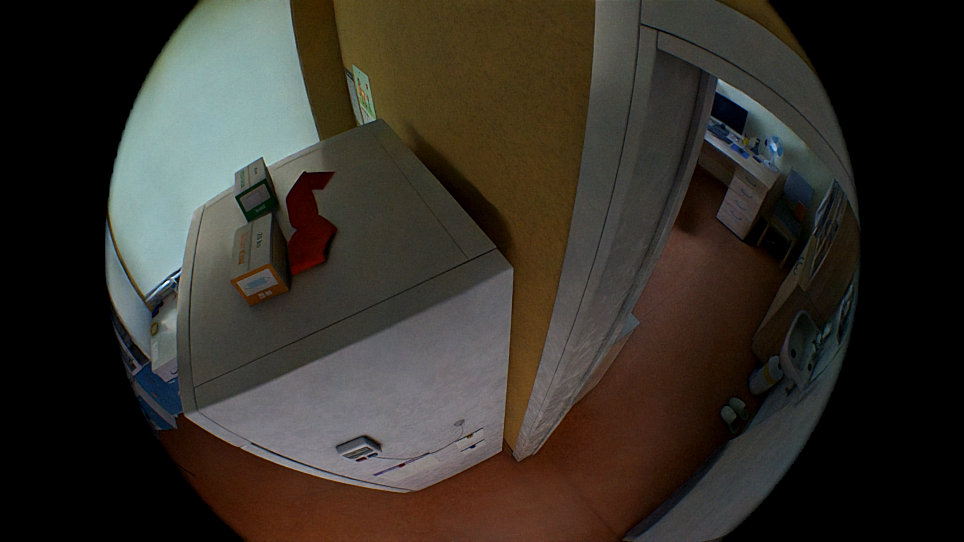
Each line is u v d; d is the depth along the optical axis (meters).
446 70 0.501
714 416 1.631
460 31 0.407
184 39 0.641
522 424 1.053
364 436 0.597
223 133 1.229
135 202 0.936
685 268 2.532
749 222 2.523
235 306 0.427
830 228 1.153
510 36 0.327
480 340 0.556
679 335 2.118
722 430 1.536
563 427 1.776
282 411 0.398
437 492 1.518
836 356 0.502
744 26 0.100
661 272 2.522
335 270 0.474
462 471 1.615
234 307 0.425
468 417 0.837
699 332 2.108
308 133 1.552
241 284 0.395
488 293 0.473
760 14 0.080
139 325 1.060
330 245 0.510
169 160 1.048
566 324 0.482
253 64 1.111
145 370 1.048
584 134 0.308
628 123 0.240
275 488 1.371
